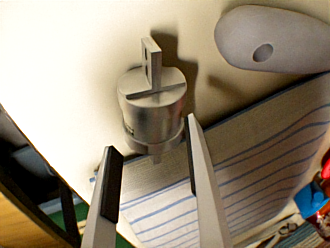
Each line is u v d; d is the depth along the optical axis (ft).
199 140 0.275
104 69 0.359
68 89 0.360
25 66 0.306
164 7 0.318
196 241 1.105
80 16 0.289
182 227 0.879
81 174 0.509
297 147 0.759
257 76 0.478
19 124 0.369
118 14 0.305
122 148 0.494
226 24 0.268
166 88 0.333
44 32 0.285
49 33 0.288
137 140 0.371
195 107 0.482
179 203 0.714
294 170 0.888
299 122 0.615
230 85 0.471
